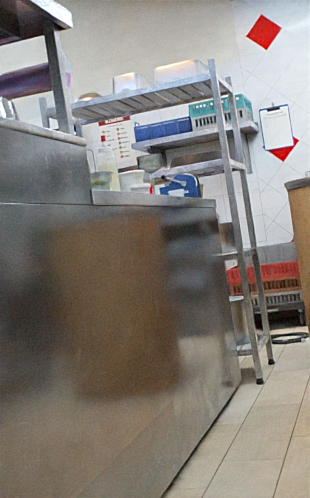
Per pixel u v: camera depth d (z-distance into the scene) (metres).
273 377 3.267
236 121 3.545
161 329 2.087
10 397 1.194
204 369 2.520
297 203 3.013
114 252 1.792
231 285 4.778
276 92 5.193
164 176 2.783
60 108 1.664
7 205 1.281
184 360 2.282
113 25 5.526
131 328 1.833
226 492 1.918
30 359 1.281
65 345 1.433
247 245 5.321
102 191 1.754
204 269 2.750
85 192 1.659
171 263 2.299
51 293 1.405
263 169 5.253
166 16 5.399
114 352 1.691
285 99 5.177
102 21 5.550
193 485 2.010
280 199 5.230
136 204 2.008
